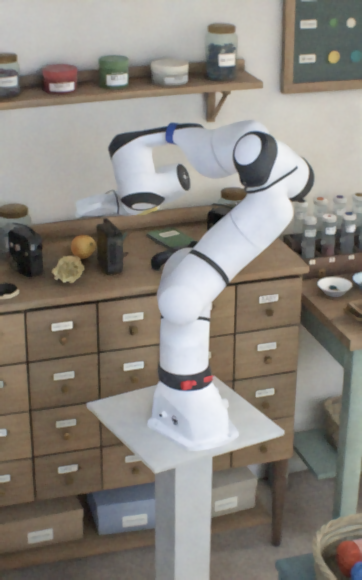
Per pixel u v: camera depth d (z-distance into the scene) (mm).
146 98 3496
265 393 3489
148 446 2757
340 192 3813
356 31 3606
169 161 3594
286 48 3544
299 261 3397
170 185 2923
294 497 4028
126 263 3378
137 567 3674
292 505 3985
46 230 3532
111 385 3323
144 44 3431
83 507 3763
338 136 3735
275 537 3757
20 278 3282
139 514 3628
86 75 3398
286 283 3370
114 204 3047
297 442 4004
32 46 3333
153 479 3485
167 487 2916
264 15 3507
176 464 2694
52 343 3219
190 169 3625
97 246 3360
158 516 2996
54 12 3315
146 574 3642
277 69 3586
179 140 2813
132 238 3548
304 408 4090
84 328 3231
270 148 2588
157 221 3630
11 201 3490
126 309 3248
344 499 3530
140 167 2892
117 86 3325
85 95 3269
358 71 3659
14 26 3295
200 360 2774
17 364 3213
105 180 3555
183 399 2769
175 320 2648
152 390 2997
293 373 3493
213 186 3669
